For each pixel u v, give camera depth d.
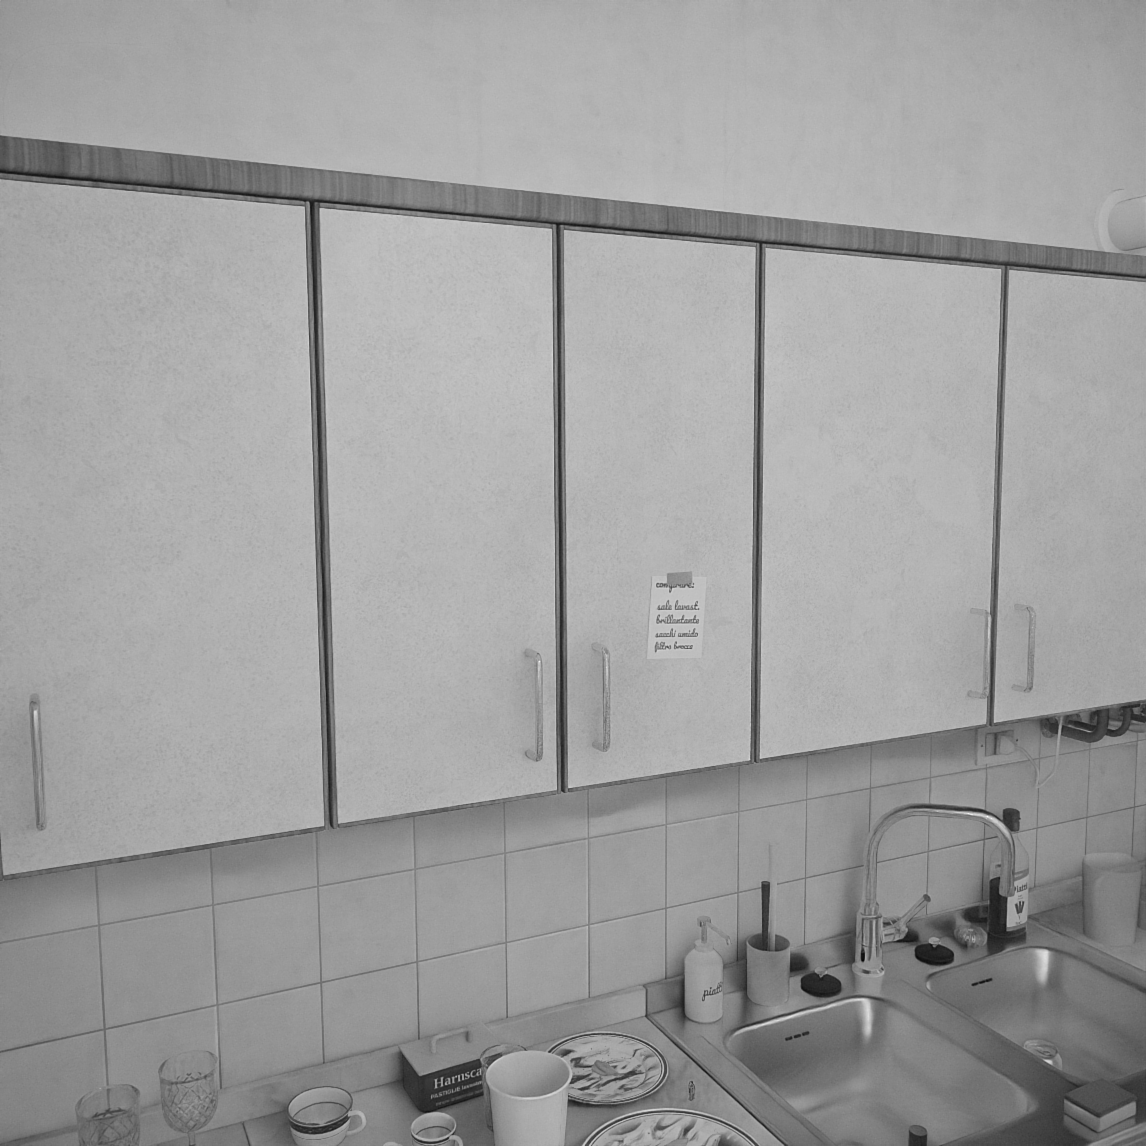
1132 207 2.169
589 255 1.366
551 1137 1.436
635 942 1.892
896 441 1.608
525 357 1.341
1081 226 2.200
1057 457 1.755
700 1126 1.542
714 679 1.506
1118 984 2.002
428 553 1.310
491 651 1.357
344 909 1.658
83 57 1.402
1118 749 2.393
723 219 1.443
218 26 1.468
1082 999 2.073
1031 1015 2.136
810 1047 1.904
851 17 1.912
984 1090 1.731
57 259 1.110
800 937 2.051
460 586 1.332
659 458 1.436
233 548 1.211
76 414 1.131
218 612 1.211
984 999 2.082
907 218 2.006
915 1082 1.870
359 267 1.243
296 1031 1.643
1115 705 1.868
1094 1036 2.051
